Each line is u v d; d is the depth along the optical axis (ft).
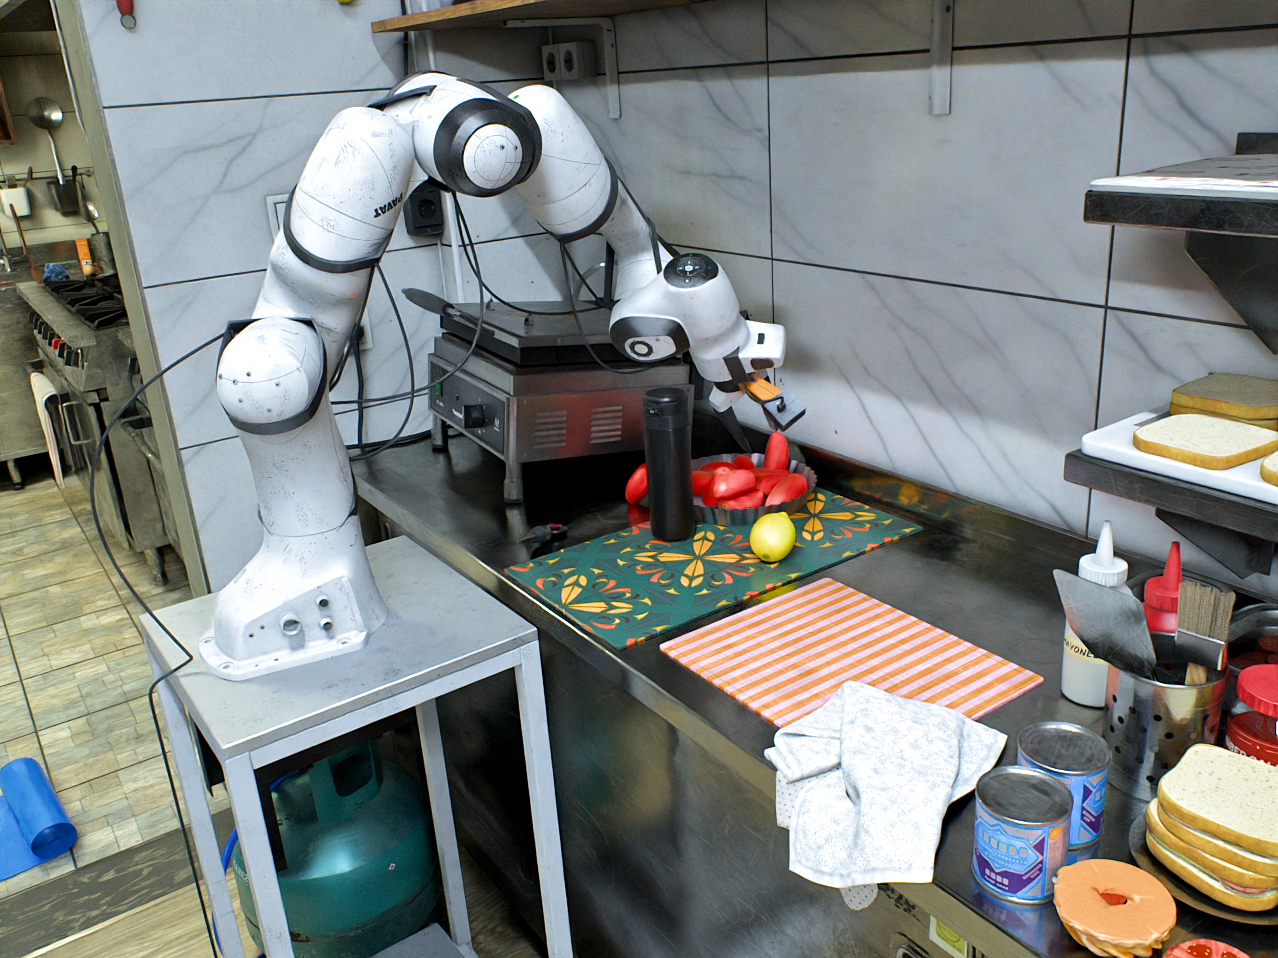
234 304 6.513
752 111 5.598
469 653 4.107
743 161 5.751
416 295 5.993
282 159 6.460
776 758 3.506
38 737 9.191
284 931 3.929
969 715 3.687
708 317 4.637
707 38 5.745
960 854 3.066
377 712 3.935
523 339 5.593
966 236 4.678
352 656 4.142
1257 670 3.231
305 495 4.048
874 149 4.984
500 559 5.170
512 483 5.793
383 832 6.165
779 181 5.561
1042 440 4.614
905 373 5.169
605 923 5.260
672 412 4.962
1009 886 2.871
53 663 10.400
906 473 5.328
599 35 6.546
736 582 4.754
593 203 4.223
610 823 4.922
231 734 3.685
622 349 4.821
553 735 5.216
